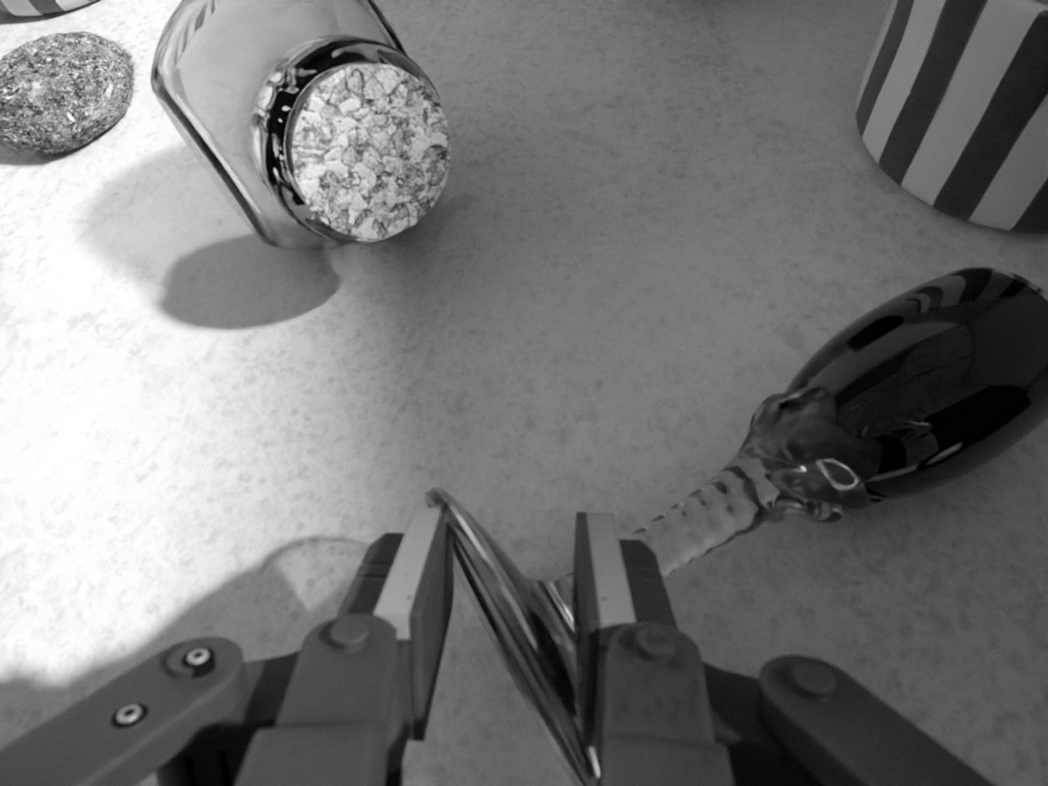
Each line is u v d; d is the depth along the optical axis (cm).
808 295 21.6
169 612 19.1
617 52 28.1
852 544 17.9
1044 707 15.7
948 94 19.6
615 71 27.6
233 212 26.2
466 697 17.2
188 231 26.0
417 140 18.6
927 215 22.6
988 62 18.1
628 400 20.6
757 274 22.2
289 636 18.4
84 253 26.1
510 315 22.5
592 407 20.6
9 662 18.9
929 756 7.4
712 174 24.5
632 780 6.4
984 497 18.1
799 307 21.5
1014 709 15.8
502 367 21.6
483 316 22.6
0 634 19.3
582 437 20.2
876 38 22.8
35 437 22.3
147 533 20.3
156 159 28.2
